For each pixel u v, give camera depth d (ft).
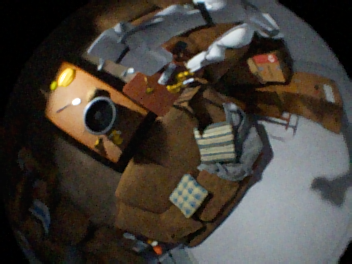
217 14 0.198
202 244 4.410
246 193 4.222
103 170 4.310
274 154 3.876
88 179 4.079
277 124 4.125
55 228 2.394
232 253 3.253
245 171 3.578
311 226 1.504
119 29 0.247
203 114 3.390
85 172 3.933
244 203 4.085
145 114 3.186
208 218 3.729
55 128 2.609
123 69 3.197
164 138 3.495
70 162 3.450
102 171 4.298
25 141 1.435
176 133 3.608
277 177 3.444
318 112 1.838
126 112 2.931
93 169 4.082
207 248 4.125
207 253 3.969
